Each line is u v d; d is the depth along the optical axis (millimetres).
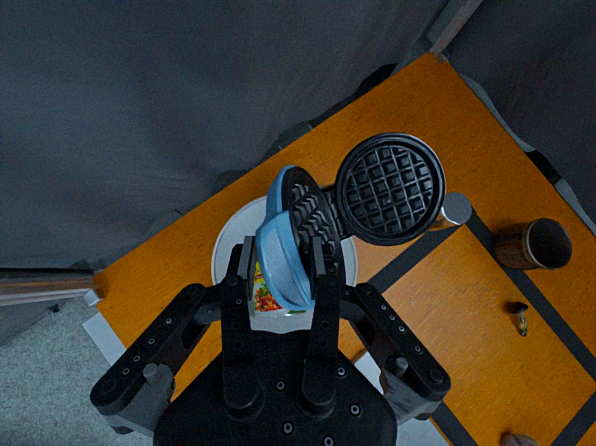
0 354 1122
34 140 211
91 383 1146
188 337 138
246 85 293
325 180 516
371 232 312
